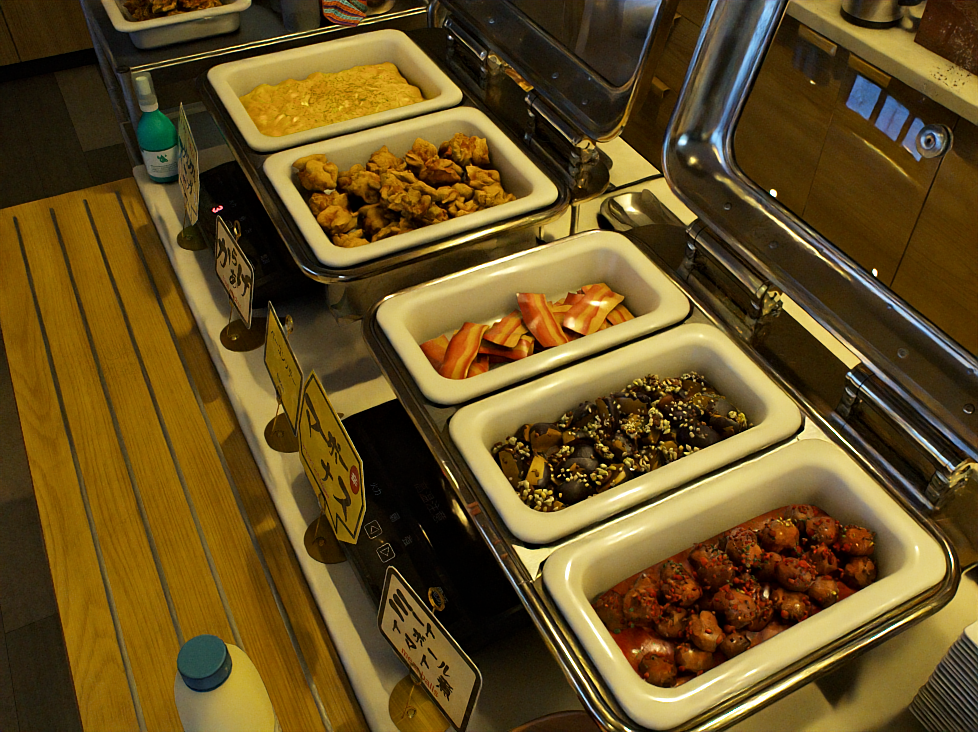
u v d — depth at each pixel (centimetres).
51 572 97.9
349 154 125.4
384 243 108.7
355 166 123.3
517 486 88.1
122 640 92.1
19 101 332.2
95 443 110.5
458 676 75.0
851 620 74.0
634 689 69.7
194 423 112.9
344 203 119.6
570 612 74.3
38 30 329.9
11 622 185.0
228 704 66.9
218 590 96.3
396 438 101.6
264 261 124.1
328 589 94.3
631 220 134.7
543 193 116.3
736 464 87.0
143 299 129.3
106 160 305.2
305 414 94.6
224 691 66.8
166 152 142.4
